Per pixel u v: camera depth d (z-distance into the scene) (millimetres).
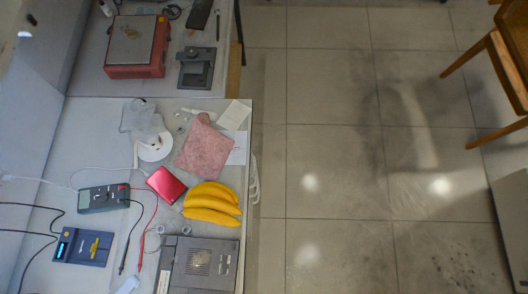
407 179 1788
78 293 877
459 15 2206
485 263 1622
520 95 1497
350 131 1899
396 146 1861
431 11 2224
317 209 1736
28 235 936
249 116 1065
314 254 1652
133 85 1116
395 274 1610
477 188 1763
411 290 1582
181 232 932
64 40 1093
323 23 2197
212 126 1054
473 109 1941
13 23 628
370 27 2179
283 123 1926
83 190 945
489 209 1721
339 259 1641
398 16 2212
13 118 888
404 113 1938
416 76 2032
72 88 1116
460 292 1576
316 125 1917
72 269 900
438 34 2150
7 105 868
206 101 1088
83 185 988
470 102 1959
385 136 1885
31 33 677
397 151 1850
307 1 2271
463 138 1873
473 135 1879
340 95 1989
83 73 1138
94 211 932
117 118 1070
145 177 994
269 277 1616
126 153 1024
